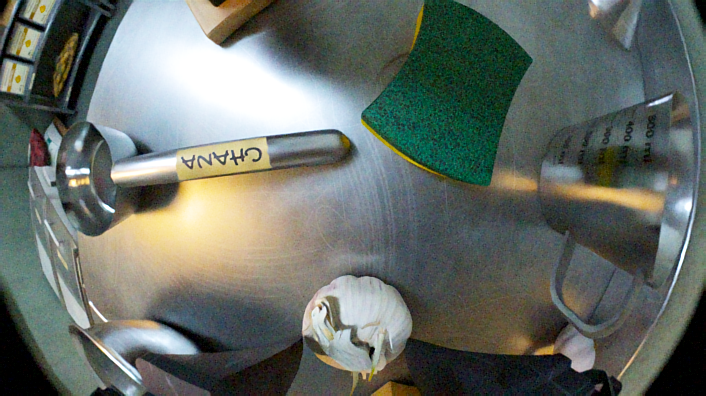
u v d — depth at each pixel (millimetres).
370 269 128
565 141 106
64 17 651
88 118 133
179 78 131
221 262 130
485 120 100
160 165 92
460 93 100
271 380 58
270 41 129
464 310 127
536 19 126
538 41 126
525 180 126
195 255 130
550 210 113
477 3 127
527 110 126
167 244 131
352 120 128
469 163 100
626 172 52
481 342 126
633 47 112
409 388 119
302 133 112
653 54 95
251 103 130
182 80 131
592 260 124
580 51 125
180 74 131
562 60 126
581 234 85
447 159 100
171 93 131
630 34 102
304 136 110
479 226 127
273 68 129
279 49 129
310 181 129
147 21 132
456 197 127
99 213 111
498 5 127
